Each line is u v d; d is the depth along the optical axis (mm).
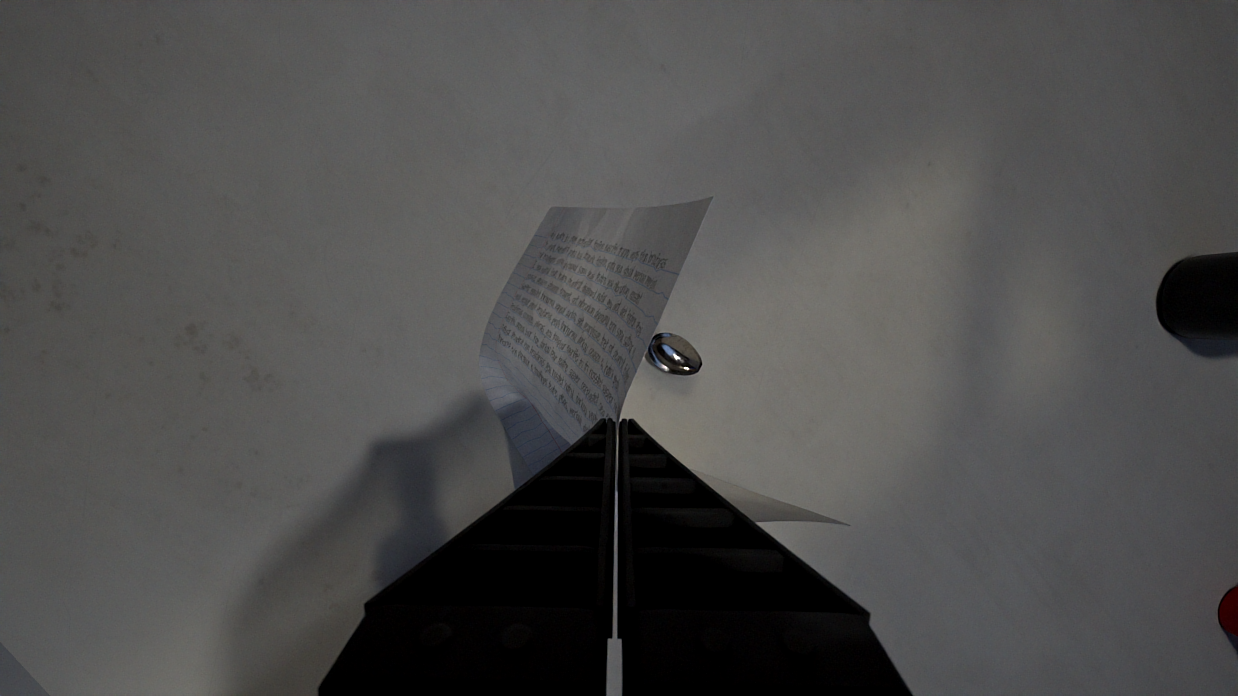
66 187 280
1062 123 369
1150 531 423
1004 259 374
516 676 59
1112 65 370
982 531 398
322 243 303
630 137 323
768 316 351
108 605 307
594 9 312
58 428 293
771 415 359
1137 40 371
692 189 333
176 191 289
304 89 293
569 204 322
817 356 360
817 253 351
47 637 304
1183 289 380
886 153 351
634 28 316
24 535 296
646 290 159
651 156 327
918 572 393
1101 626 426
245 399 306
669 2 318
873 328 364
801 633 65
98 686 312
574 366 213
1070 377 394
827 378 363
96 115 279
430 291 315
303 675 330
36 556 298
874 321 364
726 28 325
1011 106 361
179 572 311
